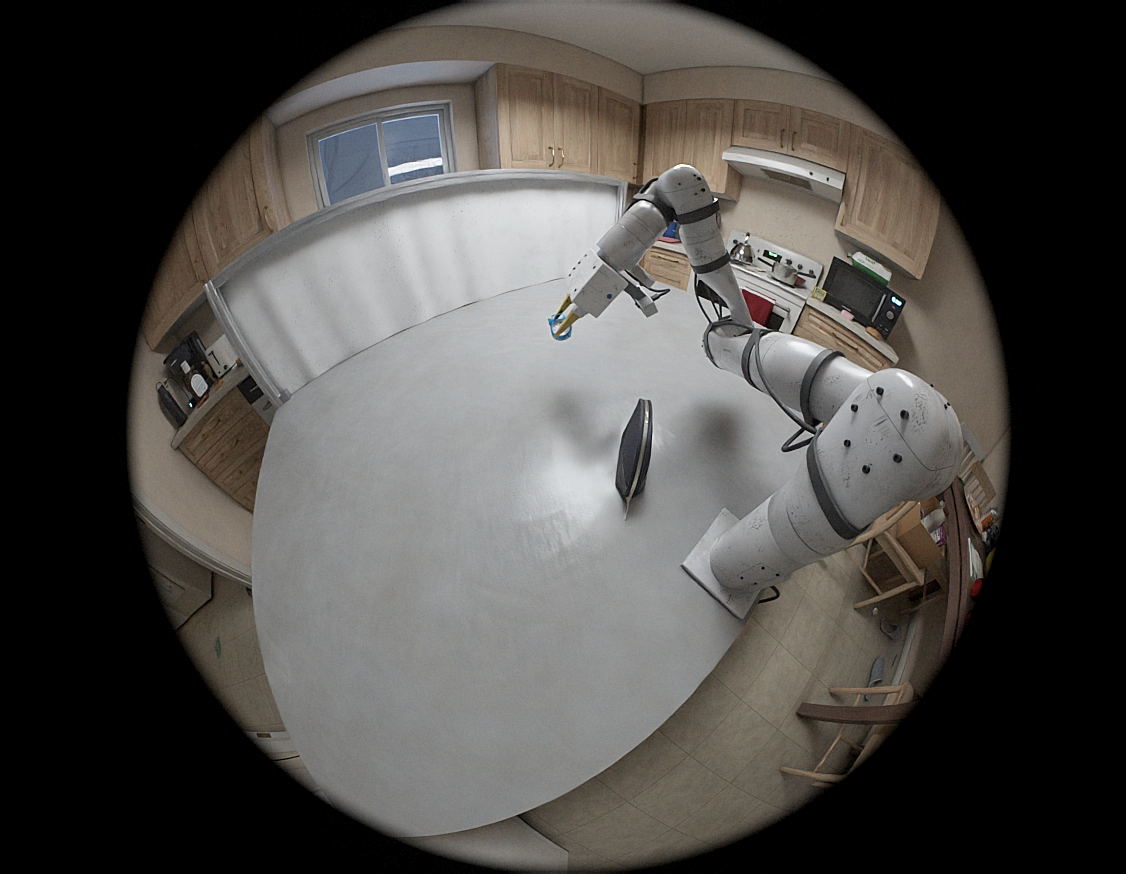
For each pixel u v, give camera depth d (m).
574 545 0.339
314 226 0.389
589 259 0.374
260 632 0.152
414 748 0.125
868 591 0.630
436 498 0.385
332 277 0.541
